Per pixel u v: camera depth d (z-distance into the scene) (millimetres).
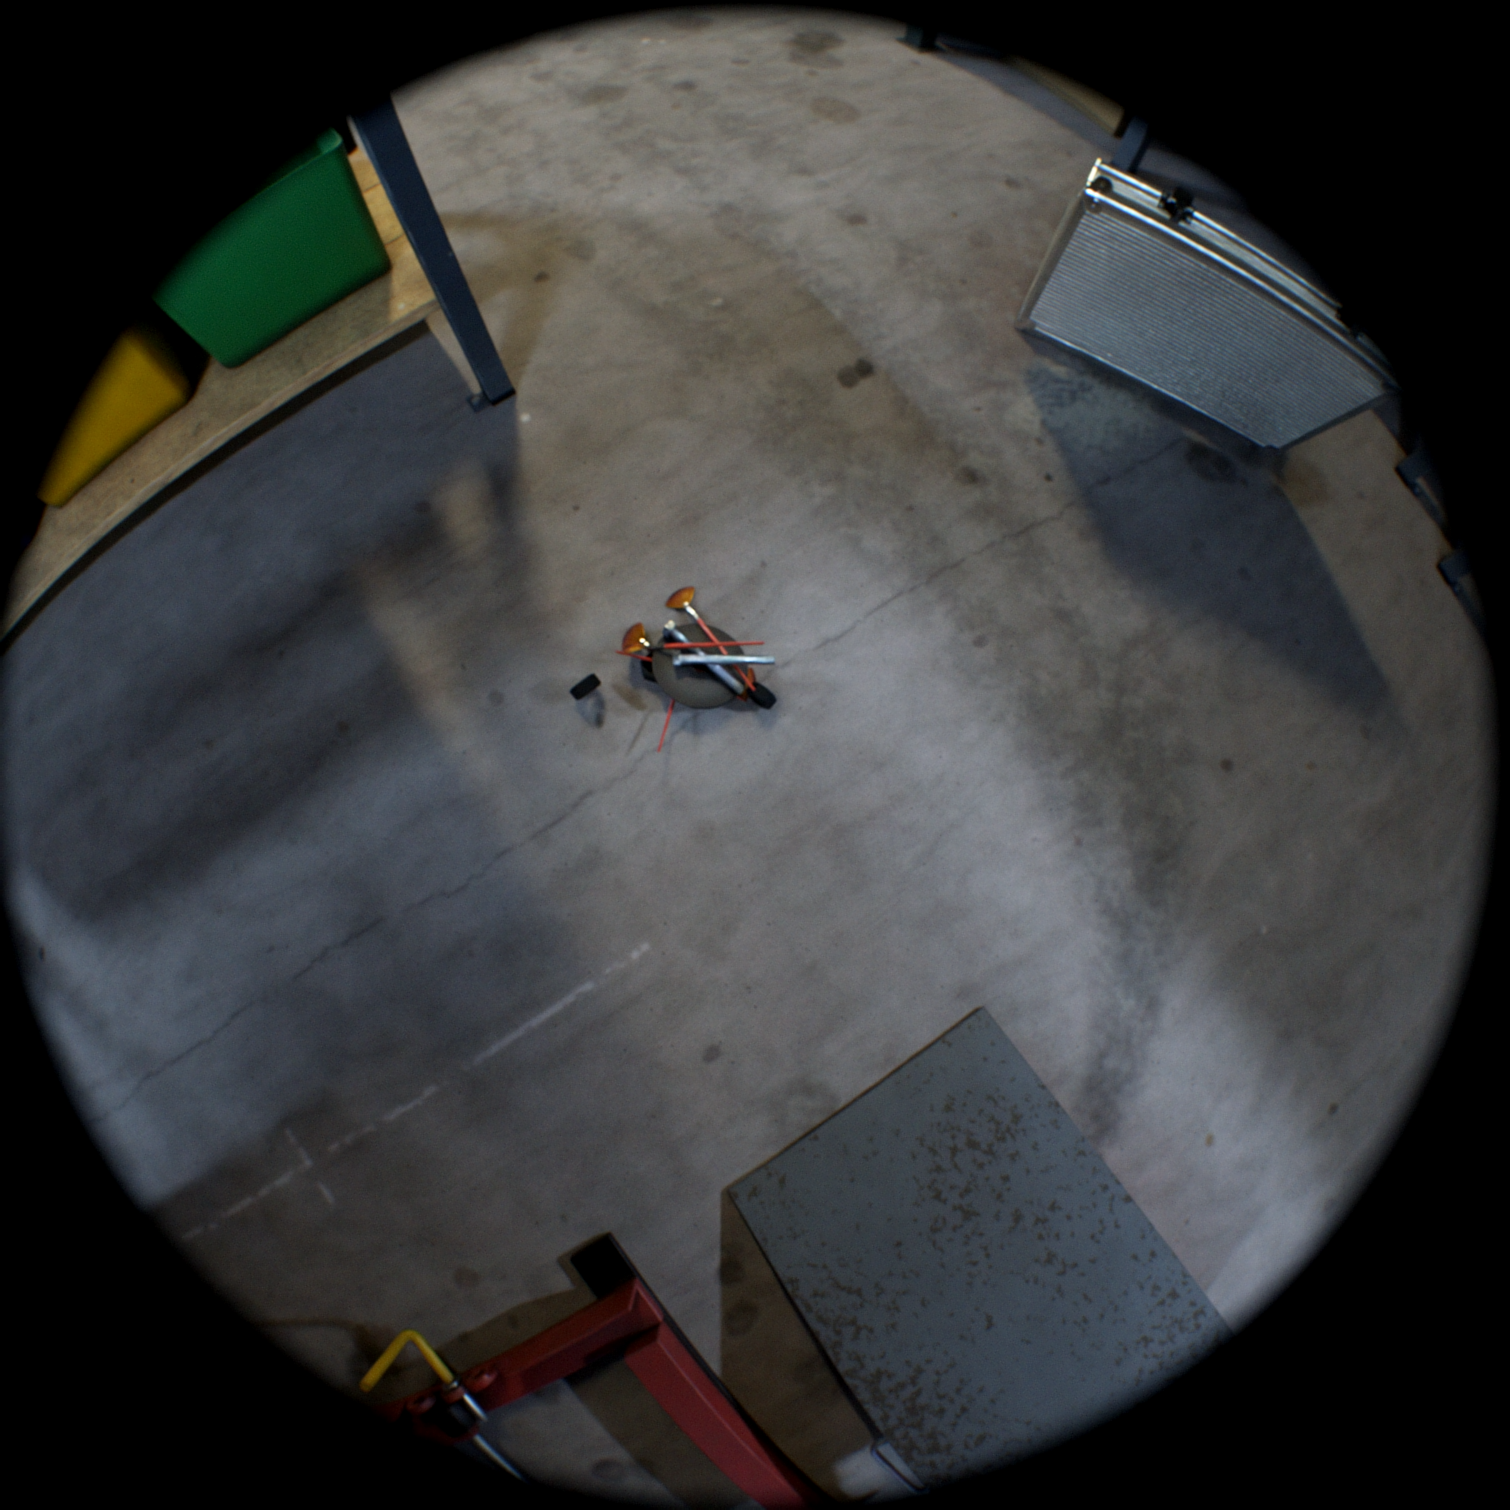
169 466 737
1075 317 841
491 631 890
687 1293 746
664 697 877
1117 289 747
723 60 1117
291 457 937
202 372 764
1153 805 861
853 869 841
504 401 955
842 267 1010
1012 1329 649
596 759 861
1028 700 884
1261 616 914
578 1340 663
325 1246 744
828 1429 714
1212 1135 784
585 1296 743
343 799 846
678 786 856
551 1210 762
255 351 757
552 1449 700
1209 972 823
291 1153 764
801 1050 801
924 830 851
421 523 917
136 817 836
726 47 1128
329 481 929
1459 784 874
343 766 854
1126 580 918
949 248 1023
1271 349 693
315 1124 772
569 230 1019
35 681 869
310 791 848
